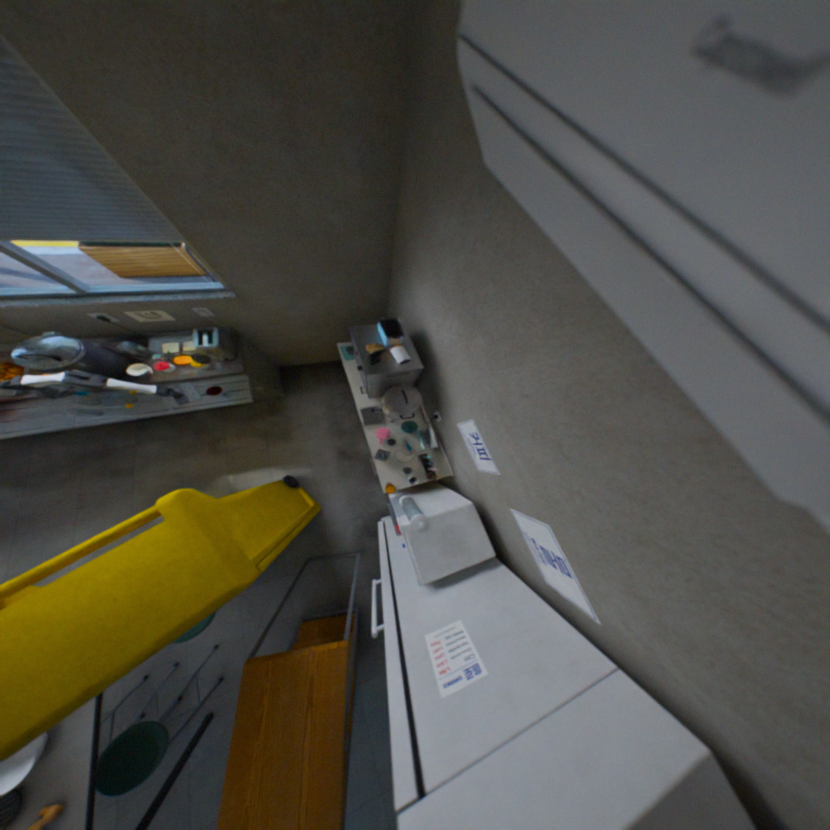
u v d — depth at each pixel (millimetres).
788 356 139
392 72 677
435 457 1574
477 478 1138
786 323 134
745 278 141
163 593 804
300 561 1890
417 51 628
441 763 455
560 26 185
